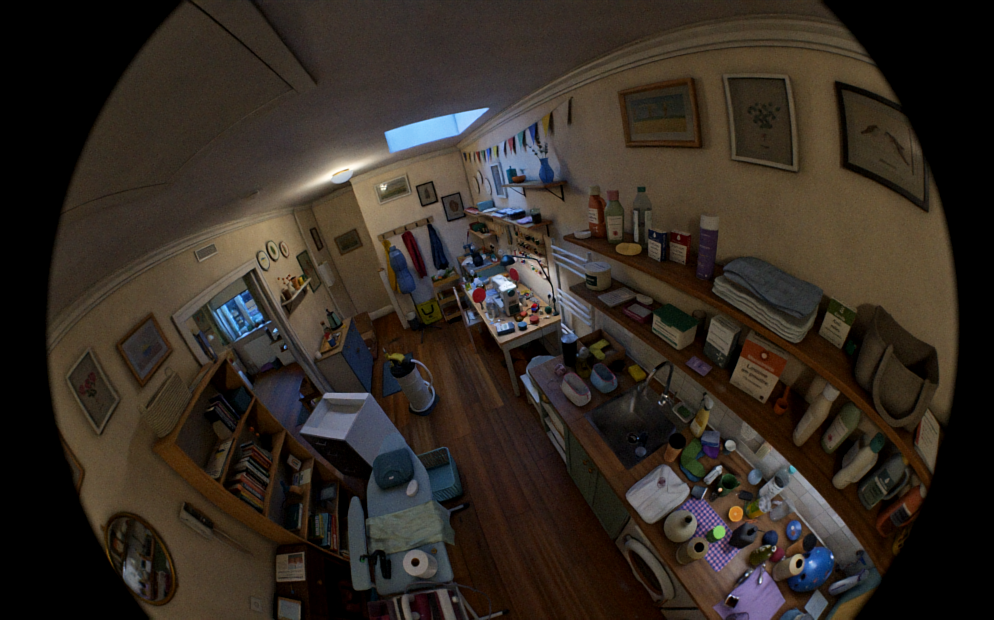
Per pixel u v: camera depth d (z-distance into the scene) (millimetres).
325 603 800
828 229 360
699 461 984
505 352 2473
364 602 1108
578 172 1449
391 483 1229
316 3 164
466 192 3894
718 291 682
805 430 432
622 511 1057
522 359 3287
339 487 1870
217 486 673
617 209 1082
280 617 551
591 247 1216
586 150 1286
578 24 485
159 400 503
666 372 1370
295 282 2563
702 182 757
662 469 1000
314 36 266
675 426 1182
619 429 1469
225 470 774
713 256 714
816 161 307
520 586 1302
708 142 643
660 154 873
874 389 184
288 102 498
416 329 4472
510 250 3130
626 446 1364
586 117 1143
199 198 673
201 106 208
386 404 3100
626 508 951
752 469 825
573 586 1230
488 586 1331
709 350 872
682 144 731
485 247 4411
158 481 397
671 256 931
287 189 1772
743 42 267
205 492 654
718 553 610
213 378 1086
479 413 2725
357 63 482
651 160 933
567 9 396
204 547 461
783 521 547
